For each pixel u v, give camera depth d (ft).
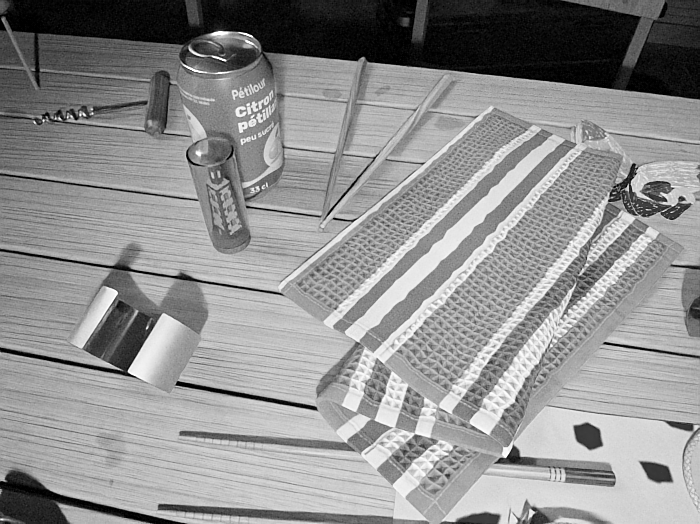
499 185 1.368
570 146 1.515
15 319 1.152
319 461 0.961
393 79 1.761
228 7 7.331
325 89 1.722
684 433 0.988
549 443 0.979
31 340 1.119
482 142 1.514
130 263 1.255
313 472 0.948
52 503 0.909
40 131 1.582
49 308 1.172
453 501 0.873
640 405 1.029
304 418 1.013
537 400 1.024
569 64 5.319
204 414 1.017
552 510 0.902
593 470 0.924
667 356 1.099
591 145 1.536
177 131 1.582
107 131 1.581
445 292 1.161
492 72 5.286
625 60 3.013
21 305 1.176
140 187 1.424
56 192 1.411
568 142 1.533
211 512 0.904
